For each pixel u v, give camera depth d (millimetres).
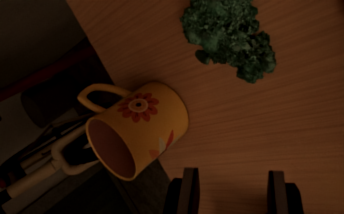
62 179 2732
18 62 1765
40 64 2334
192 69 401
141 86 454
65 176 2750
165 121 414
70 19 1428
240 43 312
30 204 2544
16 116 2603
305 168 364
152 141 401
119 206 2970
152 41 423
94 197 2853
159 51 423
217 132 427
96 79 2408
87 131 429
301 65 308
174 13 376
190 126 457
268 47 311
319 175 356
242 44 311
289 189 164
